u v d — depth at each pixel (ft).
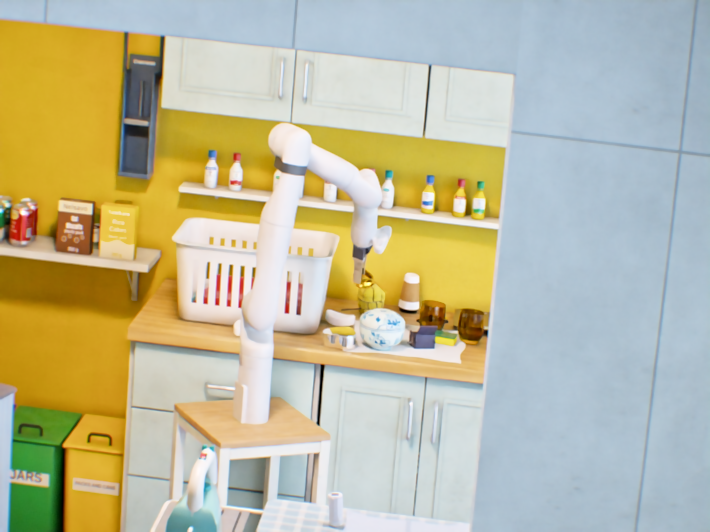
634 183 5.867
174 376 17.614
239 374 16.651
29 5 5.915
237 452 16.180
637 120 5.828
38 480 18.800
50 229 19.474
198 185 19.106
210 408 16.967
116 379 19.730
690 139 5.826
